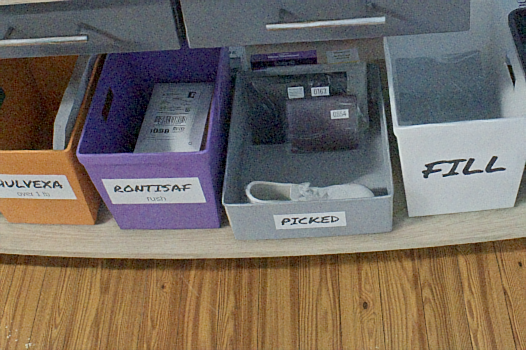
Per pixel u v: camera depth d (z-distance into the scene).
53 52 1.142
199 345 1.487
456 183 1.517
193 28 1.141
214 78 1.827
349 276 1.658
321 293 1.617
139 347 1.470
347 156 1.727
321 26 1.106
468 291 1.616
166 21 1.130
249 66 2.118
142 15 1.120
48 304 1.543
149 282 1.624
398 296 1.609
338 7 1.144
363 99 1.770
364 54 2.130
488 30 1.809
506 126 1.421
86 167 1.398
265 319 1.554
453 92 1.886
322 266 1.682
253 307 1.580
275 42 1.168
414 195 1.529
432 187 1.518
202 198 1.476
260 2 1.127
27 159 1.385
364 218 1.505
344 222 1.507
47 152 1.378
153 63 1.794
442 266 1.678
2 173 1.415
